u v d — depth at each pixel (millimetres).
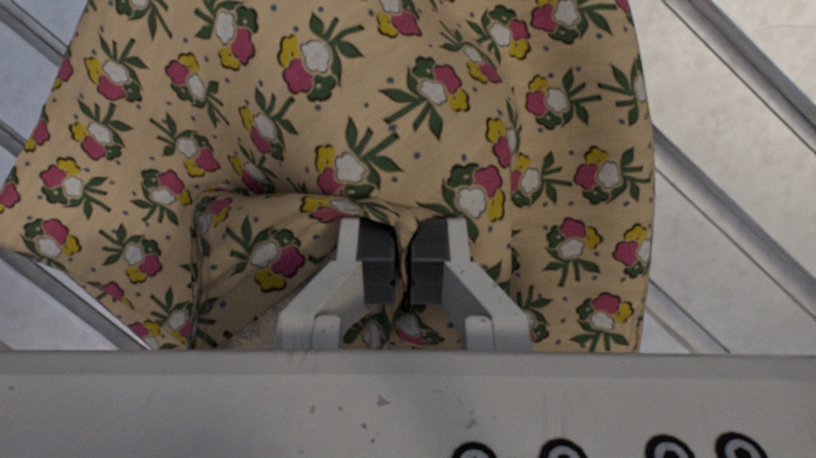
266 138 175
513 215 214
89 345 248
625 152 196
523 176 210
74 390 110
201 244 180
